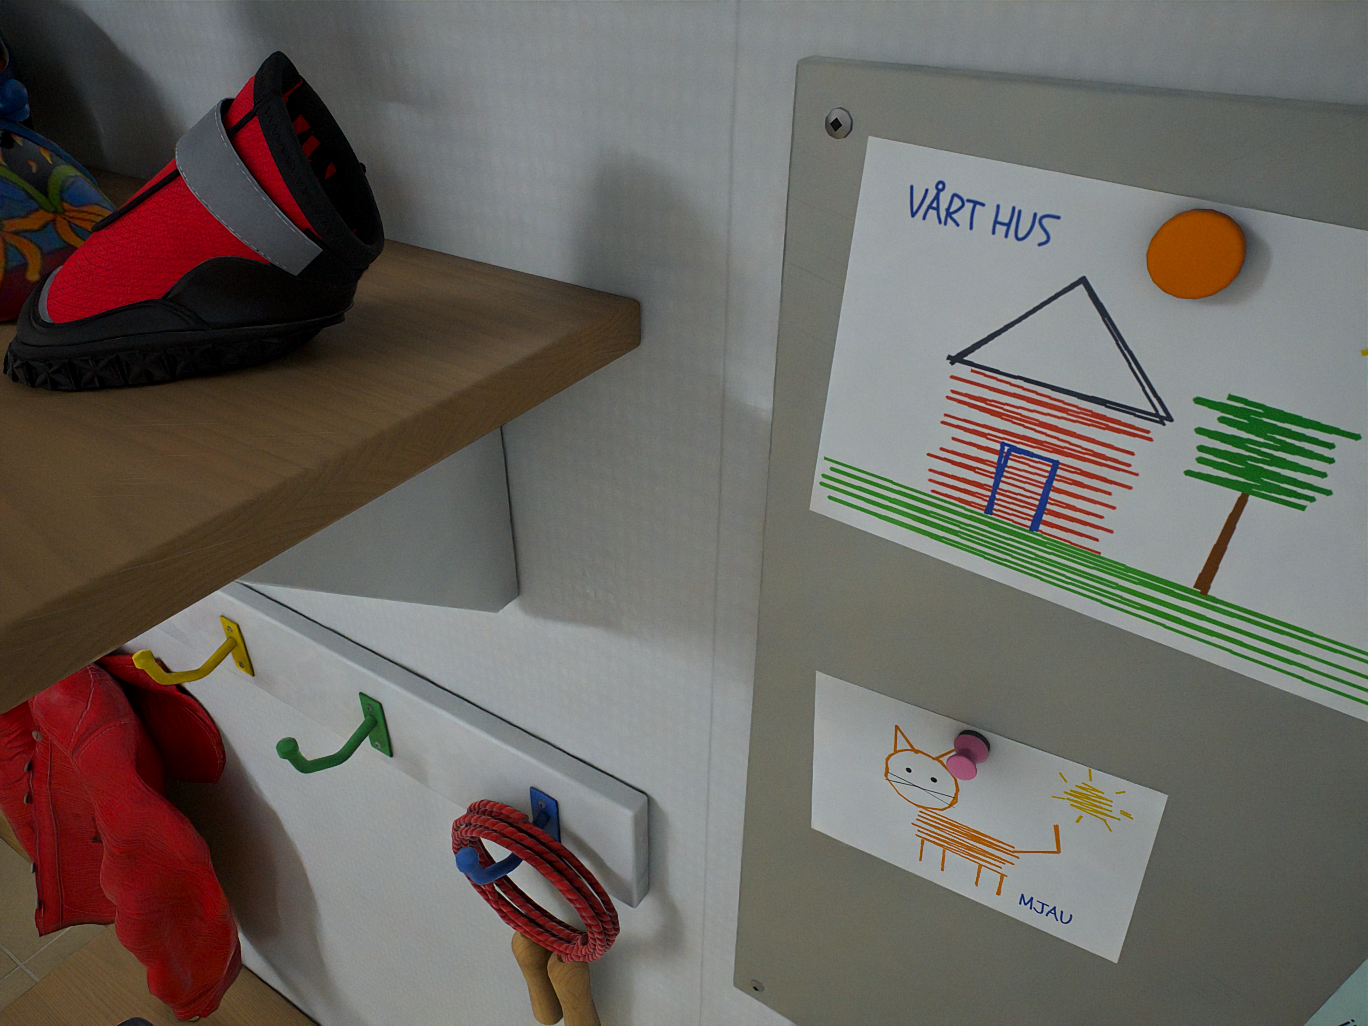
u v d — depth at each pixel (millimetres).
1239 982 385
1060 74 283
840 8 308
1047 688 369
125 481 273
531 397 358
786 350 362
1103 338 297
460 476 474
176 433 298
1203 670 331
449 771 665
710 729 517
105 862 898
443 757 660
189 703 920
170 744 959
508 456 503
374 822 832
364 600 659
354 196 355
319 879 981
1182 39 263
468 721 624
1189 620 324
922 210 309
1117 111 267
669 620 494
